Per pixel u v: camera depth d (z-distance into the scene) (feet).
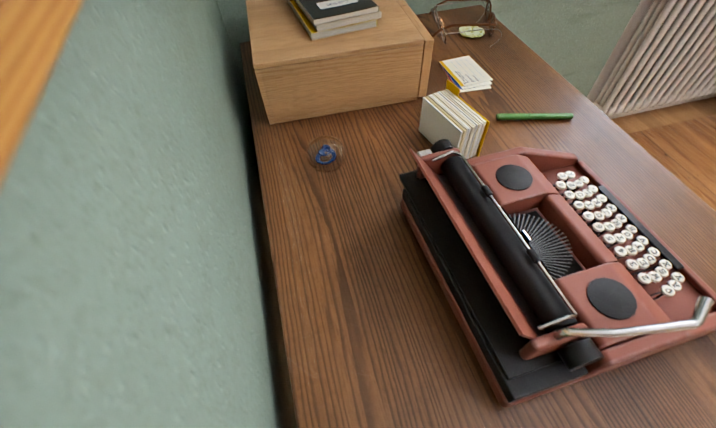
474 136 1.915
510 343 1.232
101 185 0.547
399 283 1.590
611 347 1.153
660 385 1.310
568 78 4.440
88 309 0.450
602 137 2.118
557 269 1.439
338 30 2.103
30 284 0.370
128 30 0.810
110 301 0.500
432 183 1.387
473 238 1.385
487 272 1.170
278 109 2.212
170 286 0.708
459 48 2.777
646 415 1.255
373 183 1.955
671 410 1.261
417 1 3.226
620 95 5.049
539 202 1.575
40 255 0.393
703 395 1.287
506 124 2.216
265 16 2.306
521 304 1.304
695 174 5.136
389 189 1.925
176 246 0.788
